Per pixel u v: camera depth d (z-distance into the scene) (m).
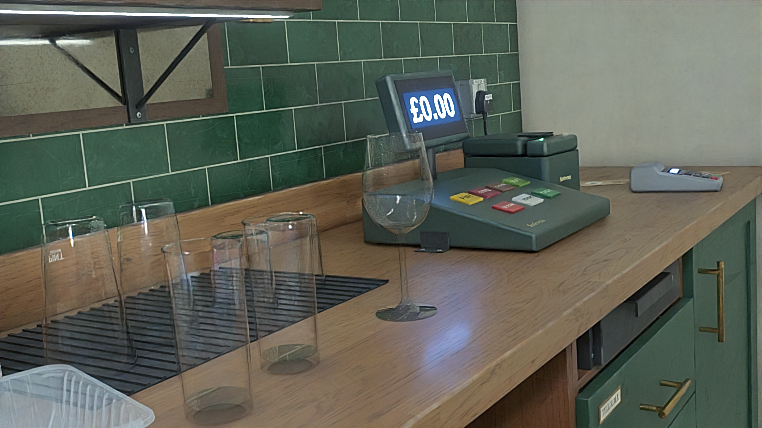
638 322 1.342
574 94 2.257
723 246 1.824
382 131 1.786
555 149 1.667
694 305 1.604
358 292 1.121
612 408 1.230
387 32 1.793
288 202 1.510
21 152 1.103
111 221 1.222
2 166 1.081
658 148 2.165
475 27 2.113
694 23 2.070
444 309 1.022
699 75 2.084
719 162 2.092
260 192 1.480
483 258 1.276
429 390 0.767
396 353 0.875
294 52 1.546
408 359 0.854
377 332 0.951
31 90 1.111
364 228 1.433
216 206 1.366
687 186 1.732
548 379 1.160
